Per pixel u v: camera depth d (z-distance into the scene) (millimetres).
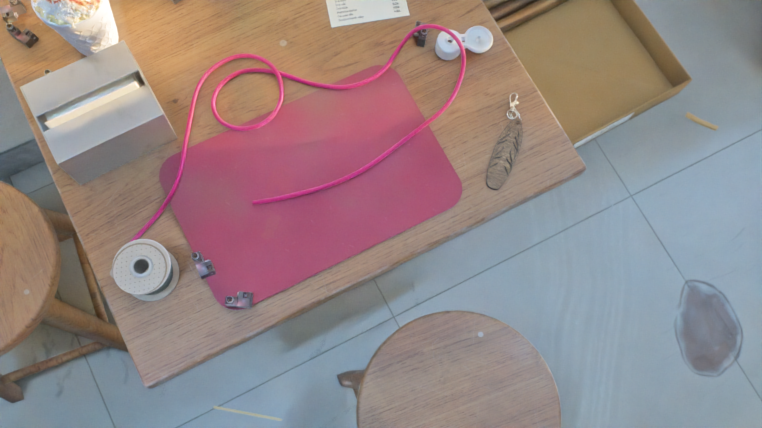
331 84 947
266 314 868
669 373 1547
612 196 1648
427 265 1589
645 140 1688
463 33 979
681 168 1673
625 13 1750
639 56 1742
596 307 1579
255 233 890
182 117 931
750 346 1569
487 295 1576
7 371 1494
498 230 1616
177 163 910
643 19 1700
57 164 908
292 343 1532
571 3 1773
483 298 1574
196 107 935
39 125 841
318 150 922
